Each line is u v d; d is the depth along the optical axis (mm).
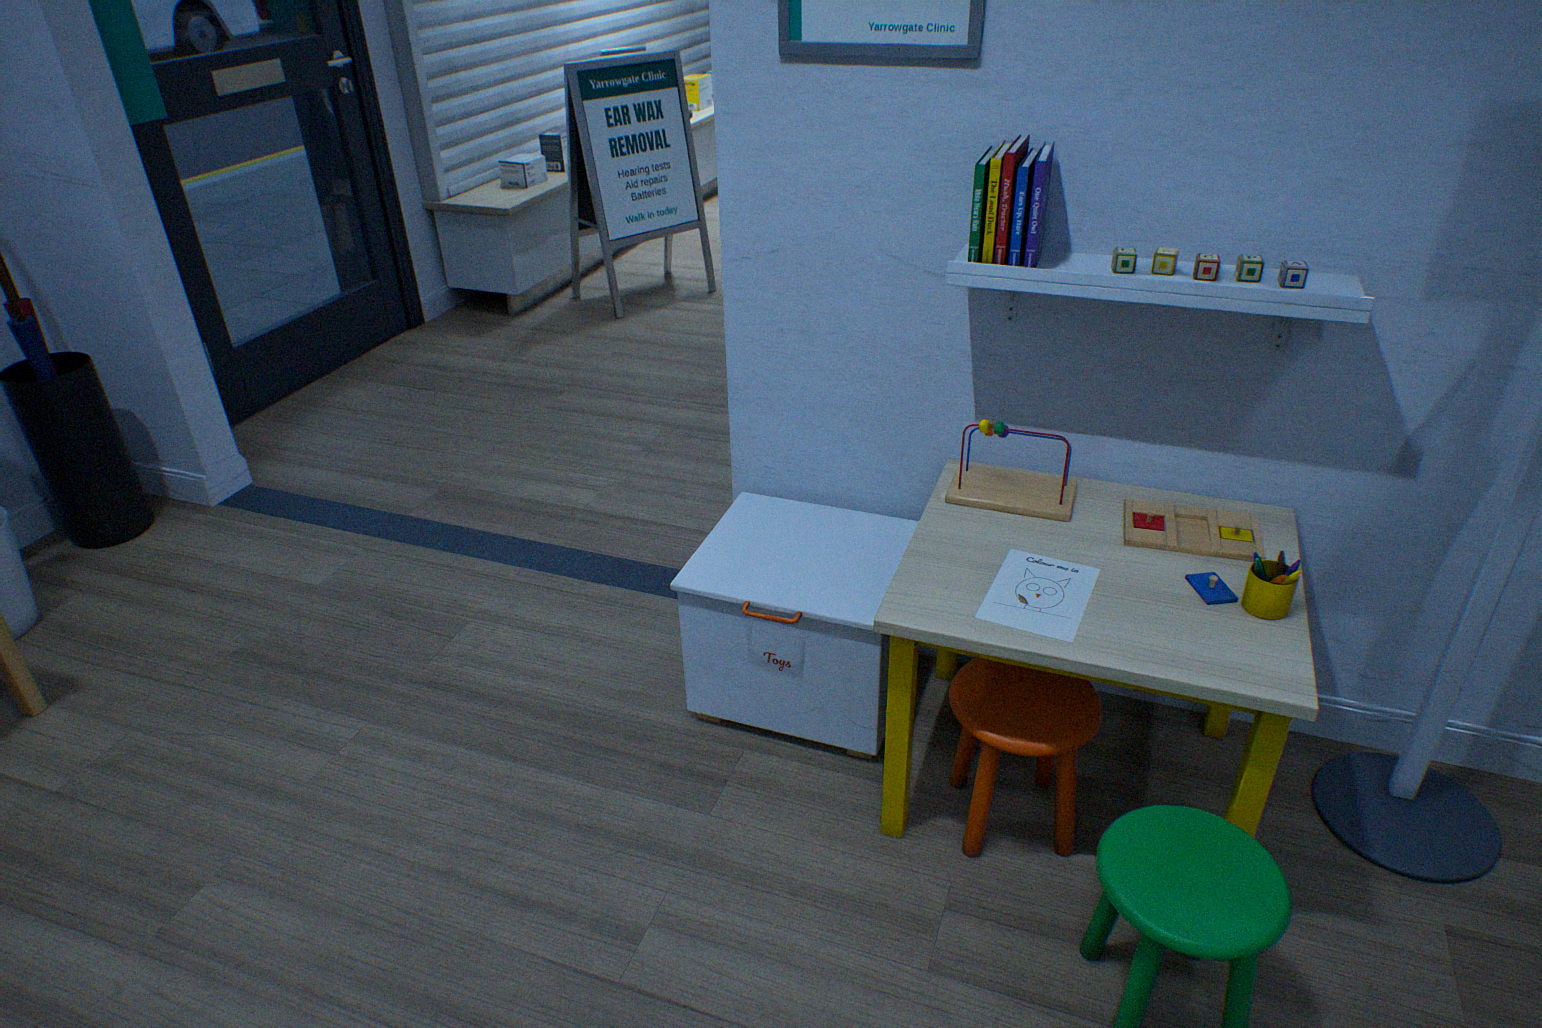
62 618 2453
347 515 2837
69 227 2556
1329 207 1574
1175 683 1431
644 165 4025
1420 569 1803
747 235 1932
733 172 1880
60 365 2651
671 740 2054
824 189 1836
